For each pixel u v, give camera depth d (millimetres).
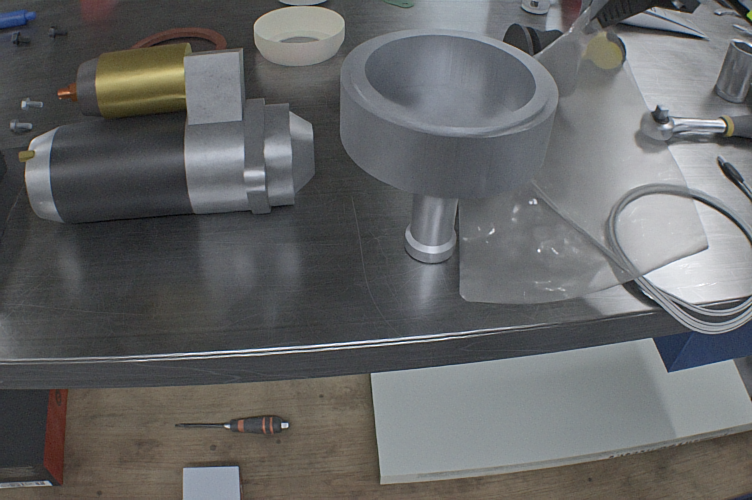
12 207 443
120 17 695
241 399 1072
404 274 413
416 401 1046
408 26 675
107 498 910
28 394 942
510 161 316
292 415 1055
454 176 315
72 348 357
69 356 352
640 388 1068
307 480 969
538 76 342
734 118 550
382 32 661
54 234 426
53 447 915
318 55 595
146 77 383
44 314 373
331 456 1003
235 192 409
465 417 1026
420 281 410
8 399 930
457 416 1027
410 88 393
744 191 498
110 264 408
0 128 525
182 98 395
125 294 390
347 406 1074
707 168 518
